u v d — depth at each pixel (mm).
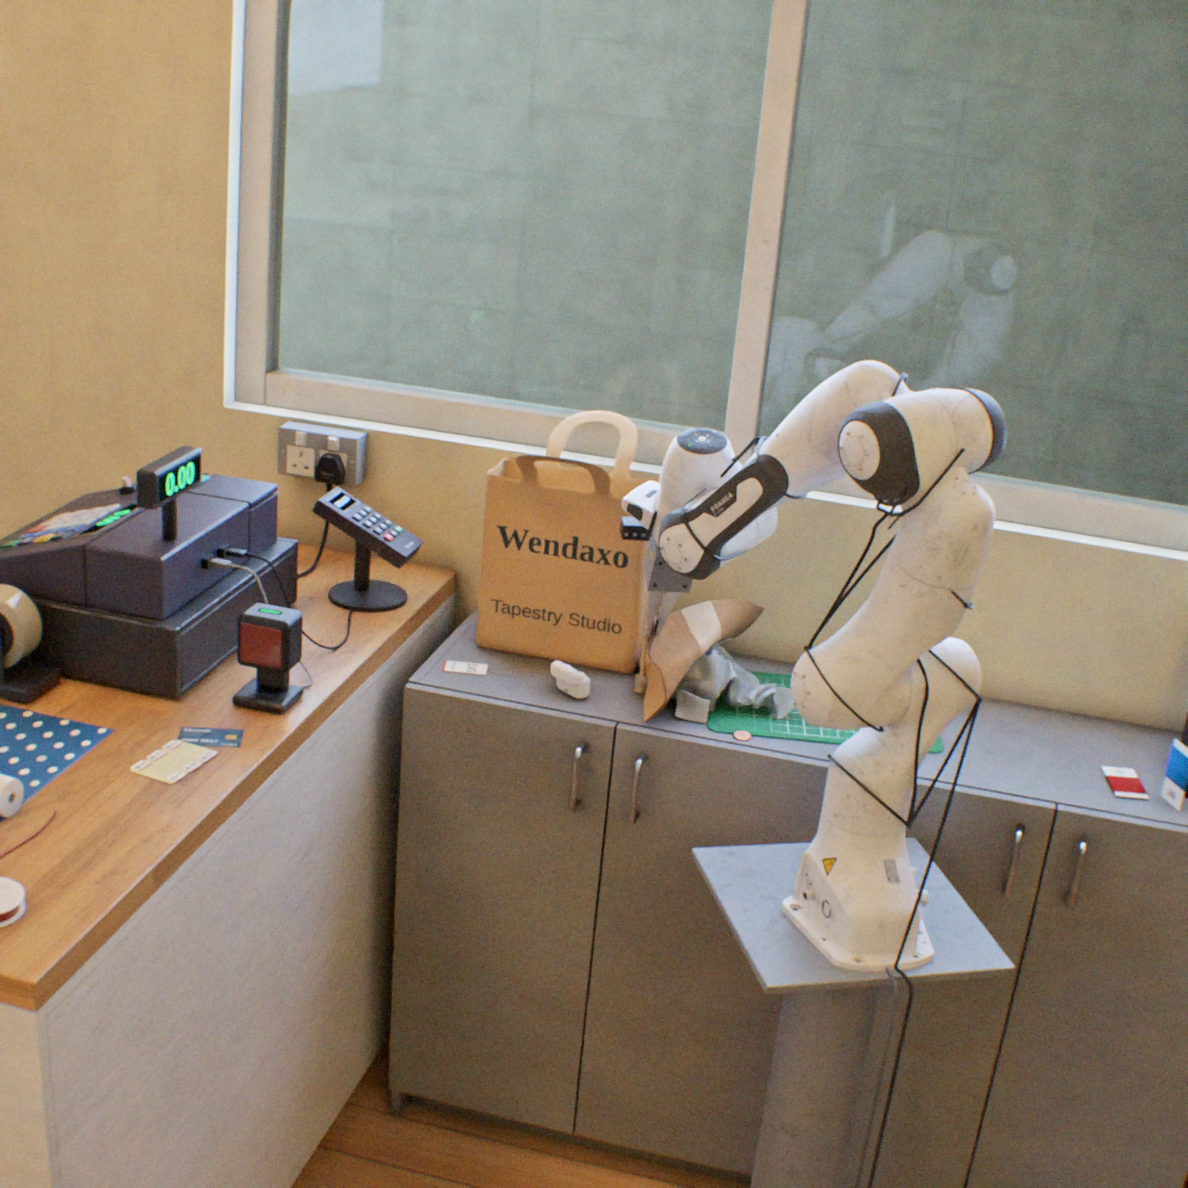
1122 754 2511
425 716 2542
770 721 2516
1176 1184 2490
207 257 2768
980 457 1906
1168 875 2318
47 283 2864
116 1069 1854
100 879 1831
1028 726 2582
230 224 2750
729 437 2685
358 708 2472
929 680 2013
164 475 2208
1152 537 2560
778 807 2440
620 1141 2733
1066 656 2622
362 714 2494
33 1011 1651
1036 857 2361
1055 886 2369
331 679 2388
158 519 2361
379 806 2650
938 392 1899
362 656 2474
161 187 2745
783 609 2721
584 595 2615
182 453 2273
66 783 2029
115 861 1870
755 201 2542
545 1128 2841
